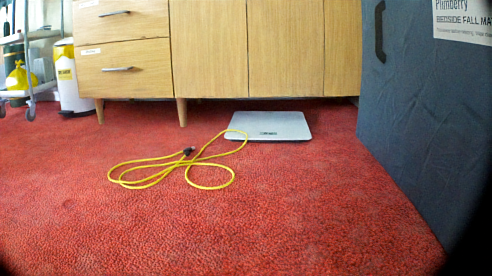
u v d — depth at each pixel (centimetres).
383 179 55.2
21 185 53.0
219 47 89.2
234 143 86.6
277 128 91.7
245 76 90.6
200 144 86.7
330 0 81.2
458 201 25.6
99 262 33.9
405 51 48.8
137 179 64.2
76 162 71.2
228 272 34.3
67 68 111.0
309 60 87.0
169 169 70.1
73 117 116.4
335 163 67.6
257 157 75.8
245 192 58.2
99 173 65.9
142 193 57.8
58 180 59.4
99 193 56.1
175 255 38.2
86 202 51.6
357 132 80.8
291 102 132.6
